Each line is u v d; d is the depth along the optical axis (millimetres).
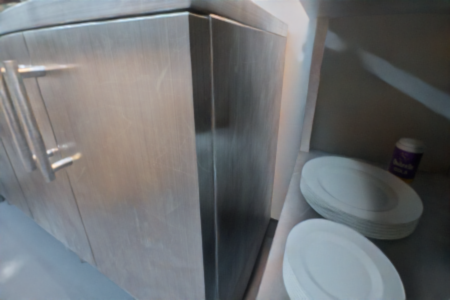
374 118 713
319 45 666
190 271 390
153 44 260
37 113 491
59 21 337
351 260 326
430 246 408
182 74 253
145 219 407
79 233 621
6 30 438
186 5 223
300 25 730
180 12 252
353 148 775
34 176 652
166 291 465
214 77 294
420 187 586
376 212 420
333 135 794
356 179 548
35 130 407
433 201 531
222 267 456
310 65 755
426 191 569
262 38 476
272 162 853
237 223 512
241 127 433
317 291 276
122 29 277
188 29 230
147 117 309
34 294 847
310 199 495
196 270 379
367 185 524
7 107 429
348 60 696
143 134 326
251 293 849
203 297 397
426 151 673
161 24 245
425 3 448
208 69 281
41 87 439
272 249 405
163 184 343
